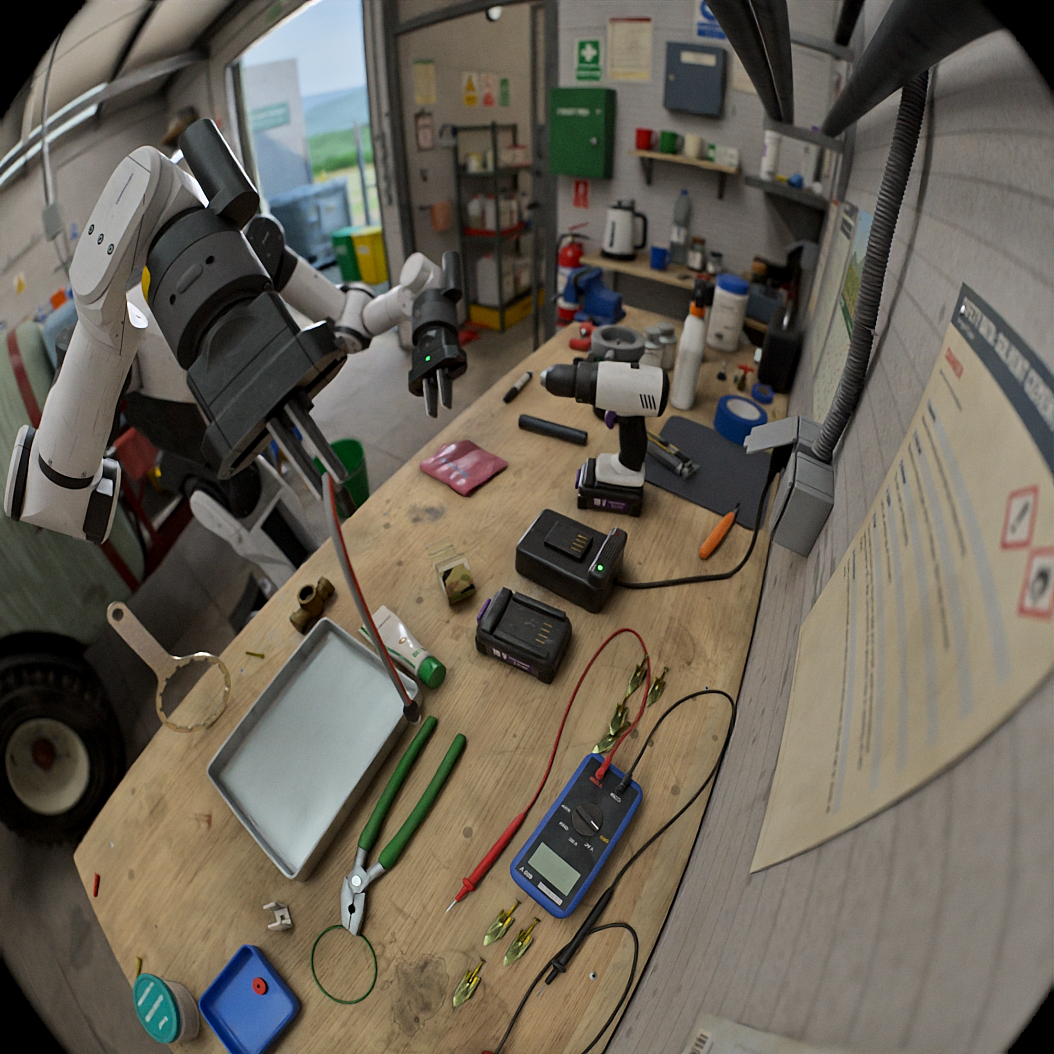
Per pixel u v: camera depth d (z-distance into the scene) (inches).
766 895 7.83
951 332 6.47
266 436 10.67
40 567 28.16
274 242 25.95
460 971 13.02
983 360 4.99
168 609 65.76
